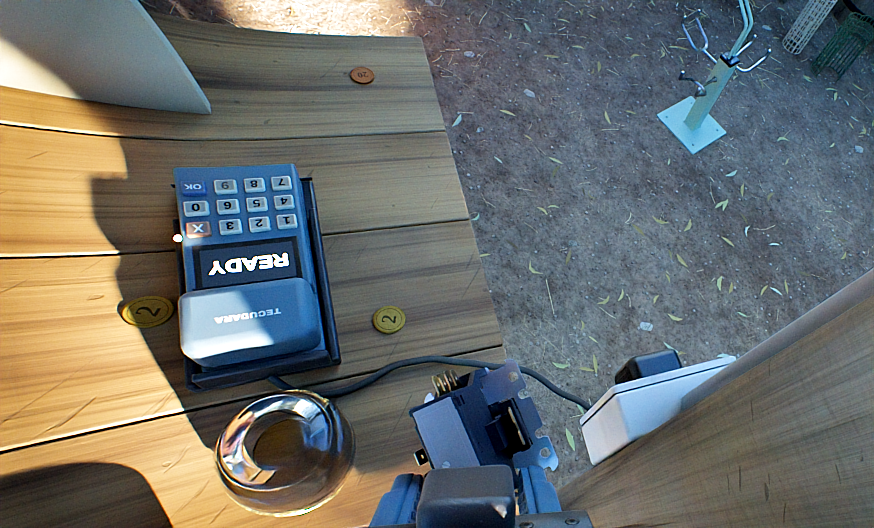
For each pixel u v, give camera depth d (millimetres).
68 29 444
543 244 1632
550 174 1746
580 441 1422
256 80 542
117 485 389
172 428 406
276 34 570
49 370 407
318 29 1712
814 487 157
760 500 184
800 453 160
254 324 393
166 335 429
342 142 541
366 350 467
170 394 414
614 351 1556
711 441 206
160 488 392
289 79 553
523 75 1885
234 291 398
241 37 557
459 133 1708
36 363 408
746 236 1885
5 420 394
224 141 507
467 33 1888
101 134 482
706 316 1699
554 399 1447
